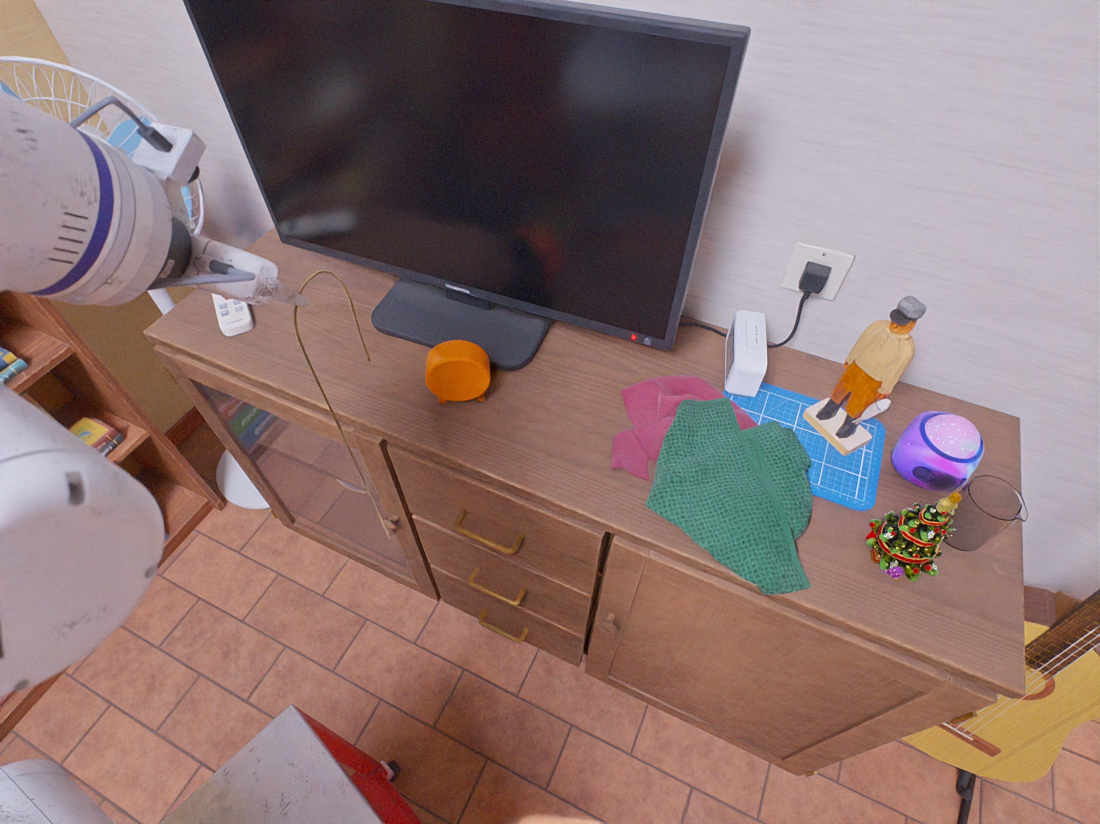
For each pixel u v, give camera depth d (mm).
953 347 888
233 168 1318
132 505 237
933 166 728
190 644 1543
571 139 703
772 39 705
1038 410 902
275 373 960
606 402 920
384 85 745
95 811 580
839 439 853
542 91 673
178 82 1195
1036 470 981
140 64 1204
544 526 866
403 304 1036
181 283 386
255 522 1759
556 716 1438
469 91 707
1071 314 782
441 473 887
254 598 1618
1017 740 1120
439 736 1410
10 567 204
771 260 915
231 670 1503
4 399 247
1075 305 771
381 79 740
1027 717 1084
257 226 1439
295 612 1594
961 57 641
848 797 1330
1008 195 715
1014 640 697
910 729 830
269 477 1418
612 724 1425
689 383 923
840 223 828
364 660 1517
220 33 781
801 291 922
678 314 839
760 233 890
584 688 1474
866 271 862
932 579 743
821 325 960
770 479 801
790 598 731
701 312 1046
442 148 782
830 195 806
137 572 253
